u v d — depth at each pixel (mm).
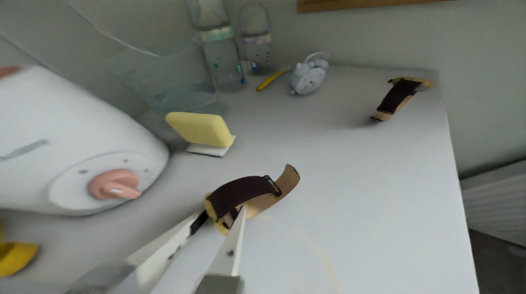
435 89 255
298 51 402
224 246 74
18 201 110
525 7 220
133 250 137
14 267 128
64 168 111
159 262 72
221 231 100
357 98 262
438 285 102
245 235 135
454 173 153
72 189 119
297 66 230
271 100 288
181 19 316
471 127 379
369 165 170
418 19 272
